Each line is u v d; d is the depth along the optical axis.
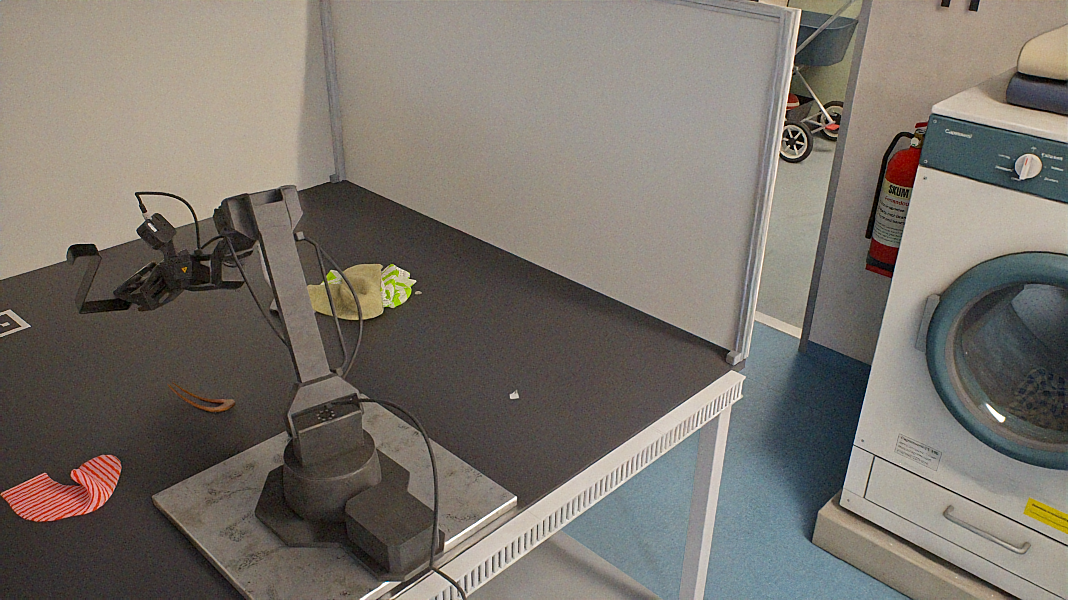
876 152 2.965
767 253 4.196
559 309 1.809
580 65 1.702
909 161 2.740
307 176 2.337
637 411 1.509
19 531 1.240
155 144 2.017
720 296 1.656
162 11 1.927
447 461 1.361
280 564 1.172
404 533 1.149
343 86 2.268
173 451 1.397
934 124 1.946
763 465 2.844
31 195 1.866
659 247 1.718
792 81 5.762
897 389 2.232
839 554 2.485
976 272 1.960
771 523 2.614
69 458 1.378
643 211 1.716
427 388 1.558
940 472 2.227
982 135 1.885
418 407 1.509
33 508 1.275
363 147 2.298
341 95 2.288
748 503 2.688
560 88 1.757
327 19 2.202
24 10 1.739
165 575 1.174
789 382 3.257
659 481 2.768
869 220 2.938
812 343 3.389
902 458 2.289
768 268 4.060
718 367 1.632
